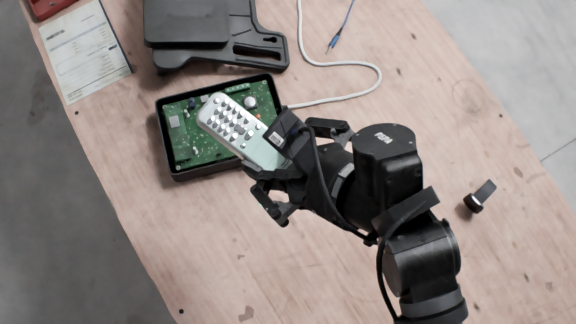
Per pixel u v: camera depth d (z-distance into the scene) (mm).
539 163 1031
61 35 1105
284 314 941
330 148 614
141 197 1002
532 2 2123
